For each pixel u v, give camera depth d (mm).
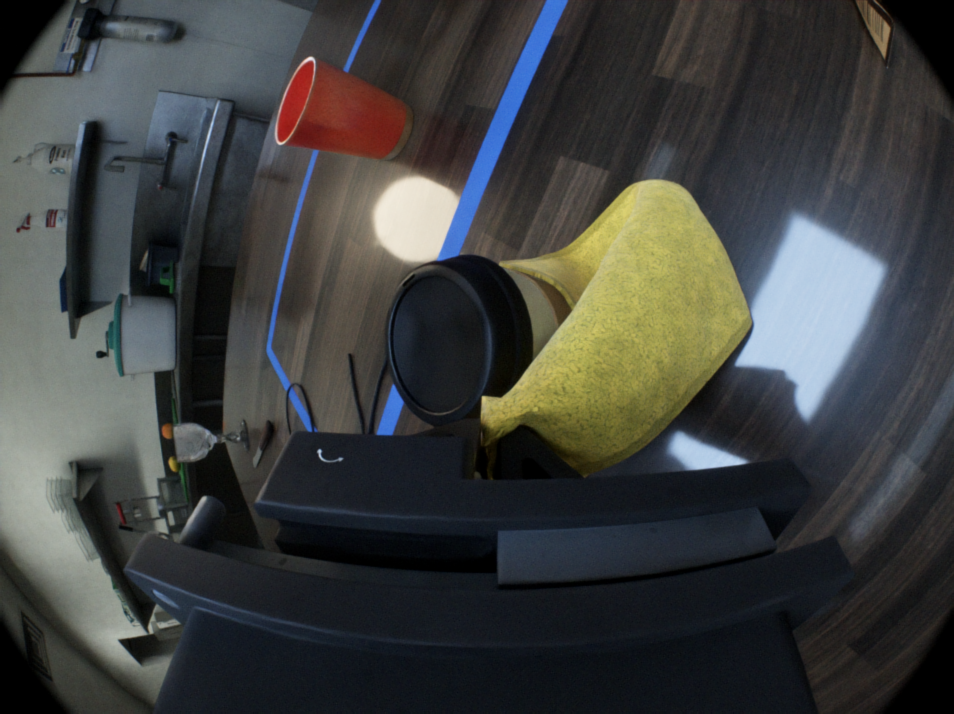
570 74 204
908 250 93
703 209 162
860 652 92
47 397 1205
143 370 1209
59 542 1484
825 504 123
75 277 1050
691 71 153
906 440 96
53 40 501
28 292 955
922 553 81
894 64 73
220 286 1693
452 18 274
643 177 181
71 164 806
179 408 1222
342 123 265
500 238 250
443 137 285
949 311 80
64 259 1045
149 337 1163
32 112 613
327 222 427
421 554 54
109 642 2130
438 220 291
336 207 411
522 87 229
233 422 835
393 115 292
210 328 1768
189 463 1320
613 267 132
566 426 103
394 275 333
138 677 2670
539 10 212
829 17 89
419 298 140
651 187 160
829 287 123
